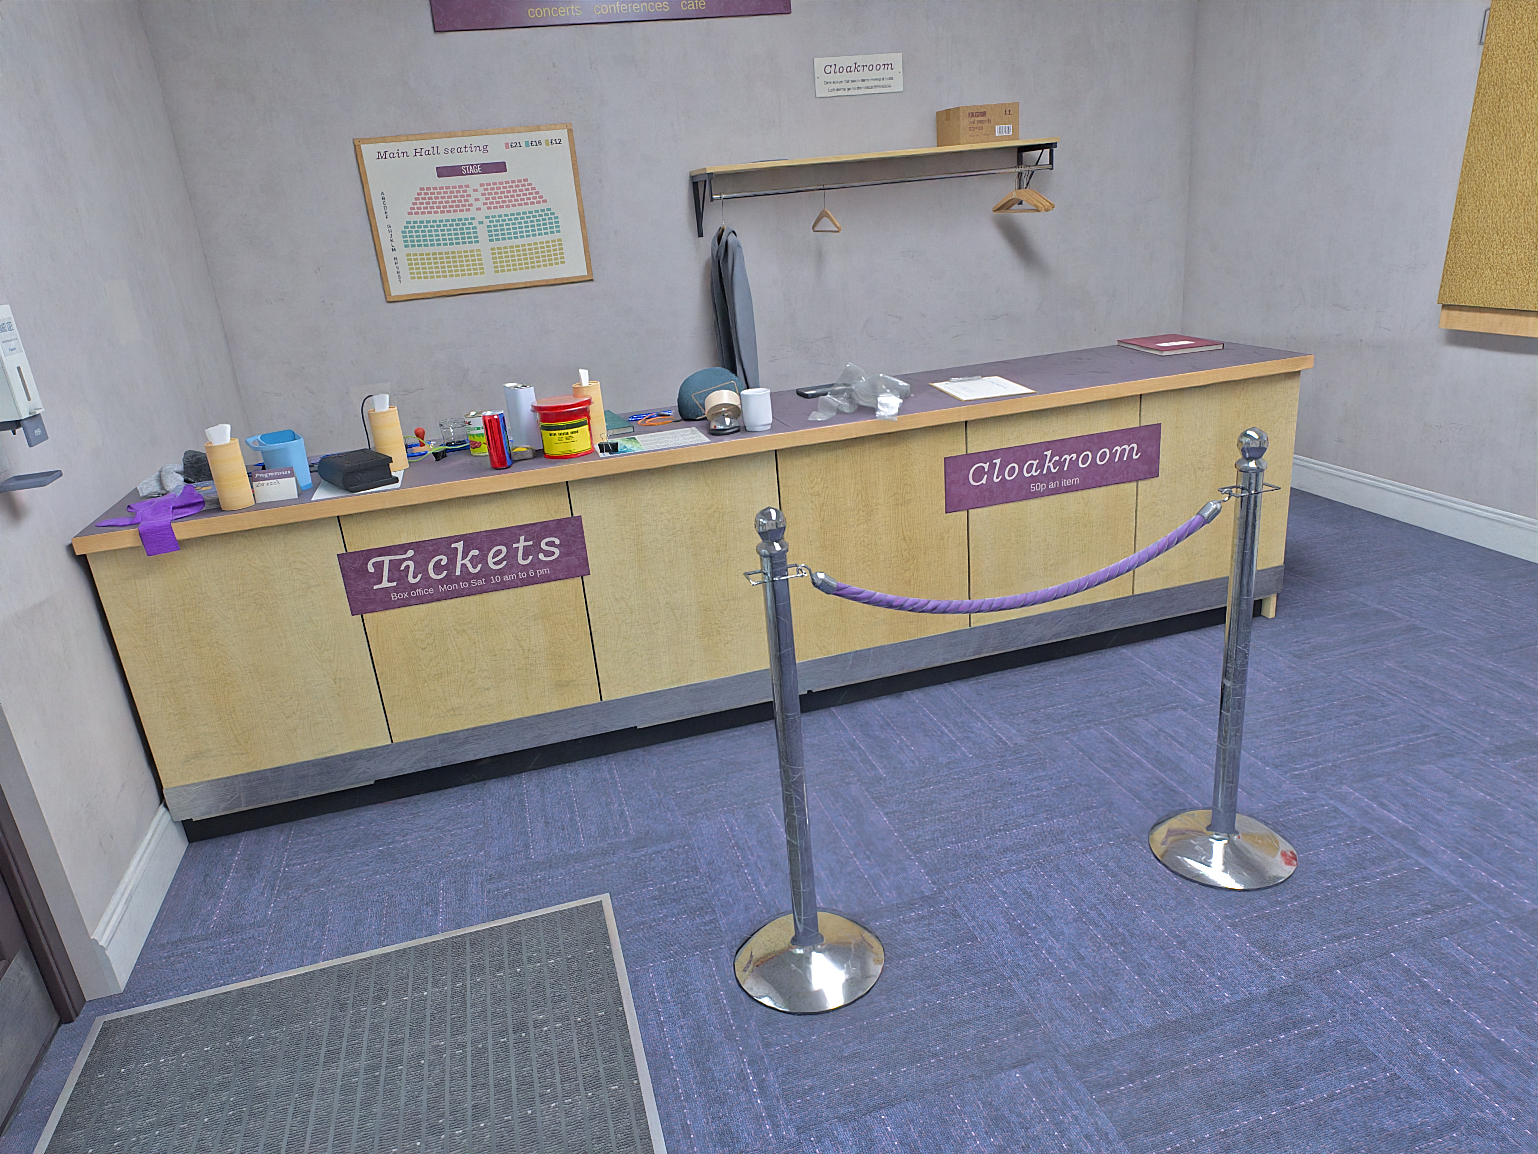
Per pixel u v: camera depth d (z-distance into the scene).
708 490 2.799
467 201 4.323
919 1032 1.925
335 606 2.628
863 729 3.027
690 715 3.021
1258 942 2.067
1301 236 4.553
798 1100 1.805
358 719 2.736
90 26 3.233
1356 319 4.345
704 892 2.375
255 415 4.372
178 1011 2.151
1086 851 2.392
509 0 4.131
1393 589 3.633
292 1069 1.972
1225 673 2.195
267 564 2.552
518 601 2.753
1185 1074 1.784
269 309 4.261
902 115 4.707
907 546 3.017
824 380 5.001
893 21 4.568
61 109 2.858
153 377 3.235
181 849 2.713
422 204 4.281
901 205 4.835
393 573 2.639
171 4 3.857
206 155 4.035
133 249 3.263
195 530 2.442
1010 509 3.071
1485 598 3.495
